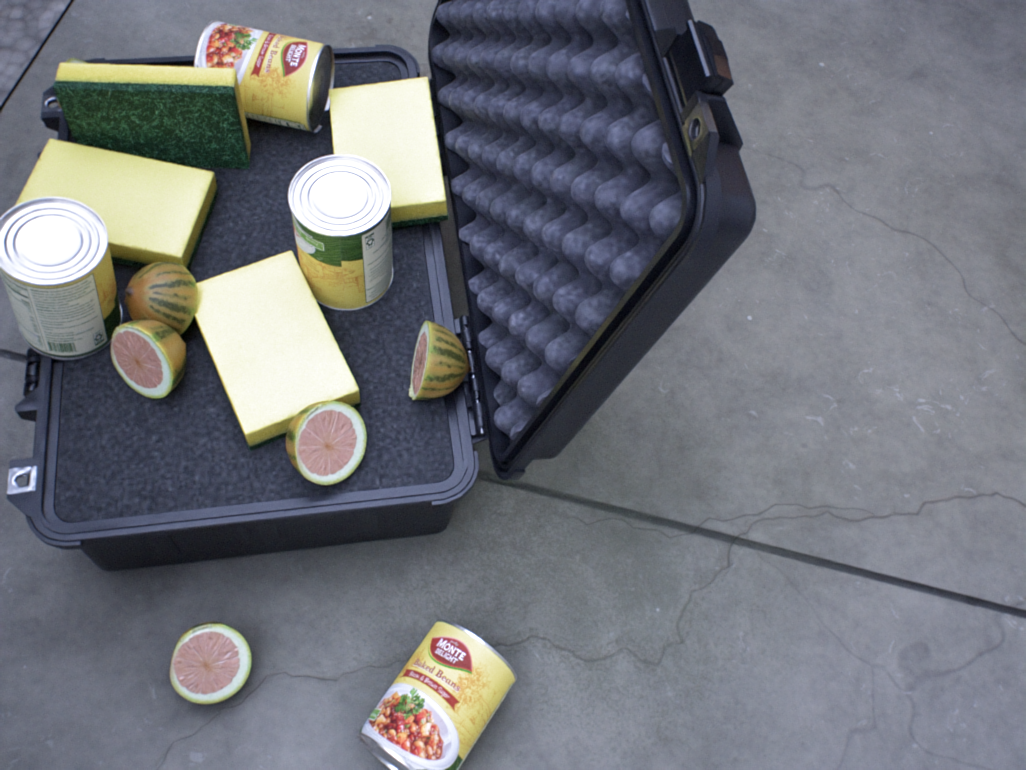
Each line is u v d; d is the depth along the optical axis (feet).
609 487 2.939
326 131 2.992
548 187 2.248
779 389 3.144
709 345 3.203
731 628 2.763
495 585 2.765
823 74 3.835
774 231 3.447
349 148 2.843
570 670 2.674
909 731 2.665
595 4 2.032
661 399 3.094
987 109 3.811
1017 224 3.546
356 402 2.529
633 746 2.593
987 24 4.045
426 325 2.513
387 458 2.498
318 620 2.687
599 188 1.940
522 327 2.328
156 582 2.703
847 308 3.314
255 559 2.754
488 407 2.483
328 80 2.991
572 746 2.581
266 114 2.872
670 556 2.850
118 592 2.682
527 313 2.335
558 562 2.816
